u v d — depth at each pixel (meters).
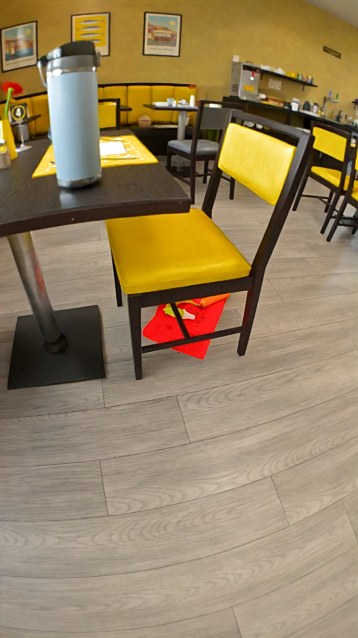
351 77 2.653
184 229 0.926
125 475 0.799
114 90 2.534
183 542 0.653
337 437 0.874
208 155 1.956
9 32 1.678
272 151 0.647
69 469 0.797
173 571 0.588
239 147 0.786
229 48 2.395
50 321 1.007
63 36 1.951
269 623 0.440
